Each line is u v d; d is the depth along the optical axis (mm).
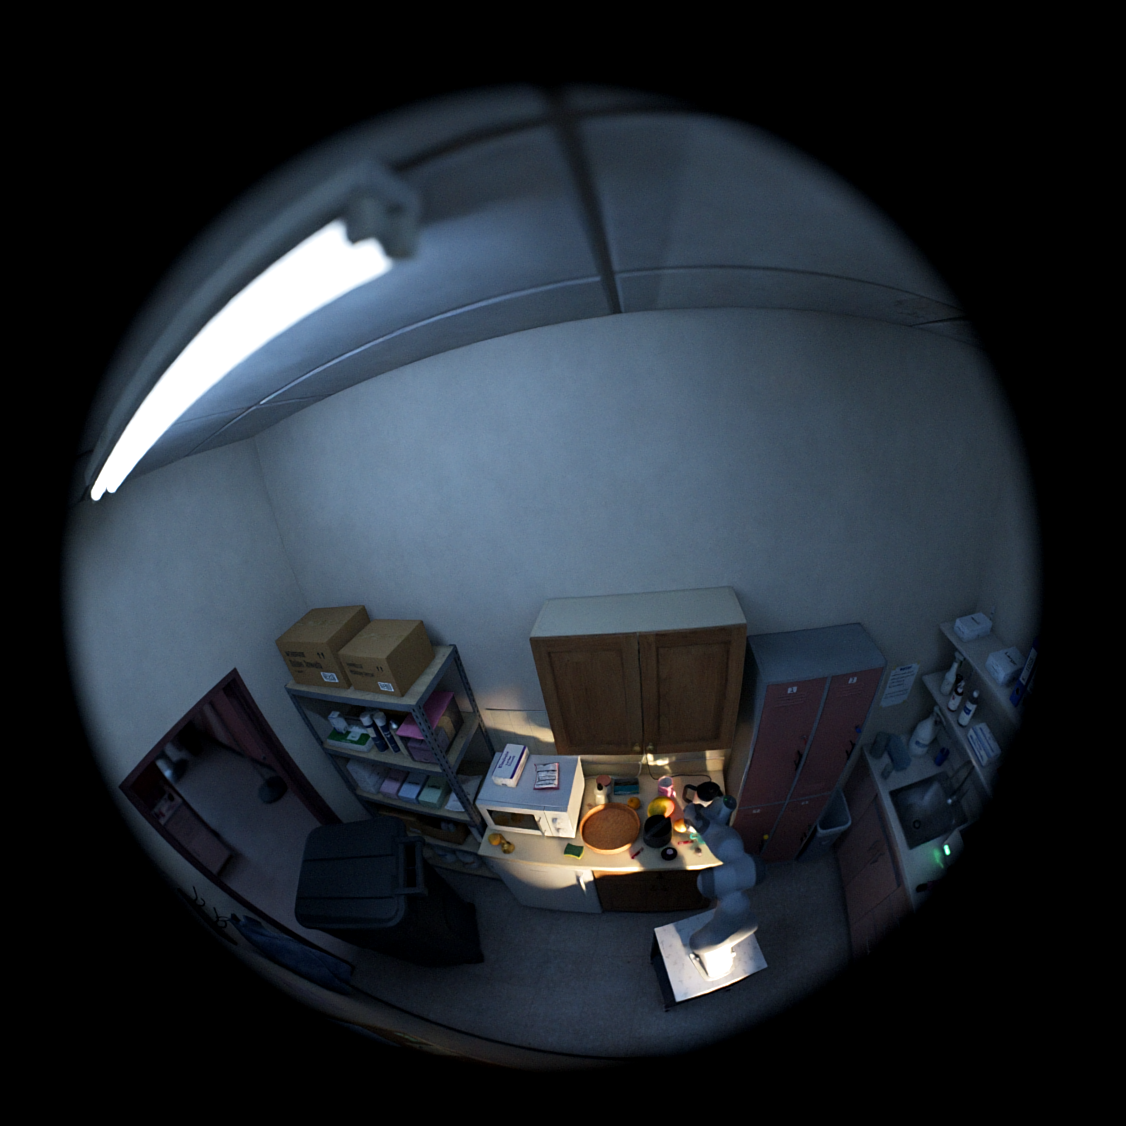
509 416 1387
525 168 272
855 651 1263
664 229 468
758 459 1268
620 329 1179
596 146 235
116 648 821
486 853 1678
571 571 1602
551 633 1418
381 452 1539
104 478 456
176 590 1175
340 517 1716
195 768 3255
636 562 1532
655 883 1584
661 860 1492
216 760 3446
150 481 1015
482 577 1694
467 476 1517
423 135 174
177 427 743
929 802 1214
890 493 1169
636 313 1142
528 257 565
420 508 1614
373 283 505
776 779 1487
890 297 612
